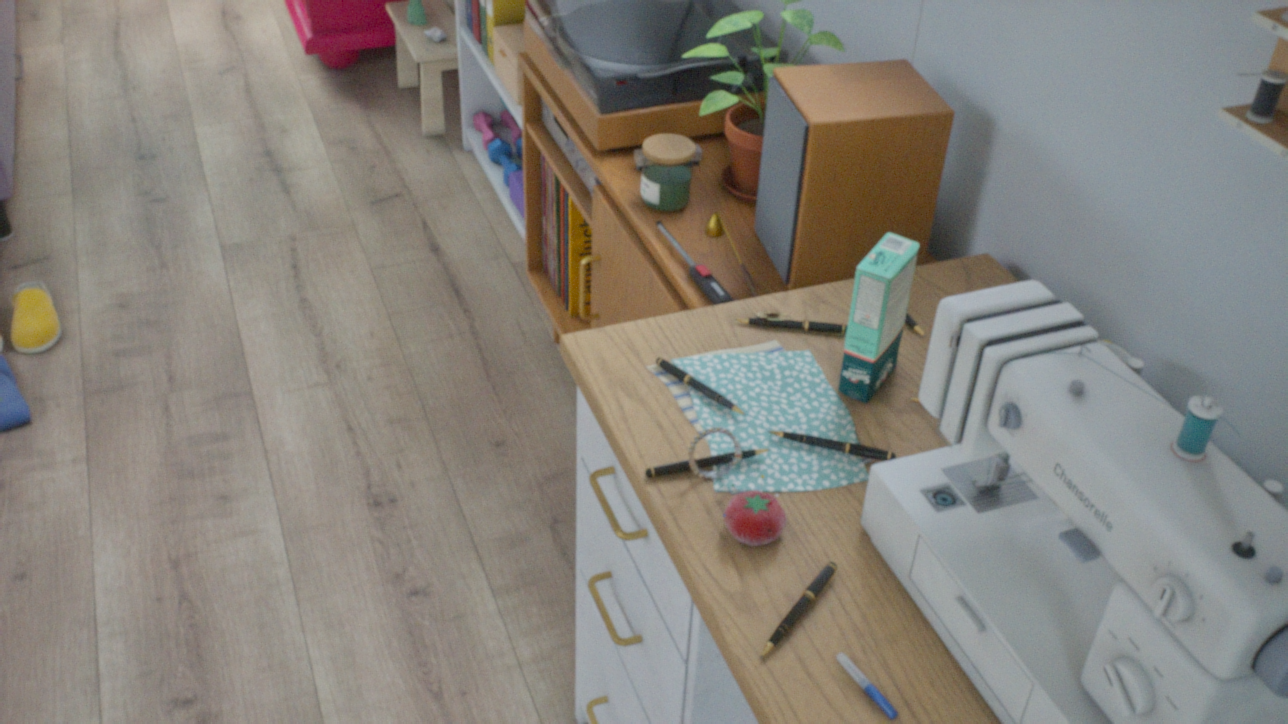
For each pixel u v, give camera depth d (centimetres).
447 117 364.4
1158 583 92.1
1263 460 140.1
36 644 210.6
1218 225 139.6
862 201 173.6
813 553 128.3
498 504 239.6
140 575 223.1
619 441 141.1
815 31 217.1
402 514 236.8
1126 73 148.5
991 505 121.7
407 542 231.1
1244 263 137.2
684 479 136.4
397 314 287.2
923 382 119.1
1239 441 142.9
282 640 212.5
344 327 282.7
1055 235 166.4
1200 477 96.3
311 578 223.6
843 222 175.0
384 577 224.2
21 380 264.8
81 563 225.0
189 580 222.5
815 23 216.6
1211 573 89.0
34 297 276.8
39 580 221.6
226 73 382.7
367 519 235.5
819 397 148.0
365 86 378.7
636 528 147.2
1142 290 152.9
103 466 244.9
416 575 224.8
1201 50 137.2
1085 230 160.6
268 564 226.0
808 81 174.1
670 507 132.9
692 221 196.0
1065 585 114.0
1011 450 108.2
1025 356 108.6
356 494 240.7
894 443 142.1
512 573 225.8
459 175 338.2
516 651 212.0
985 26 172.1
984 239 181.7
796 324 157.9
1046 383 104.9
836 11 209.1
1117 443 99.1
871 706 113.6
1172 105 142.7
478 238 313.6
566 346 154.9
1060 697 104.1
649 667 153.4
